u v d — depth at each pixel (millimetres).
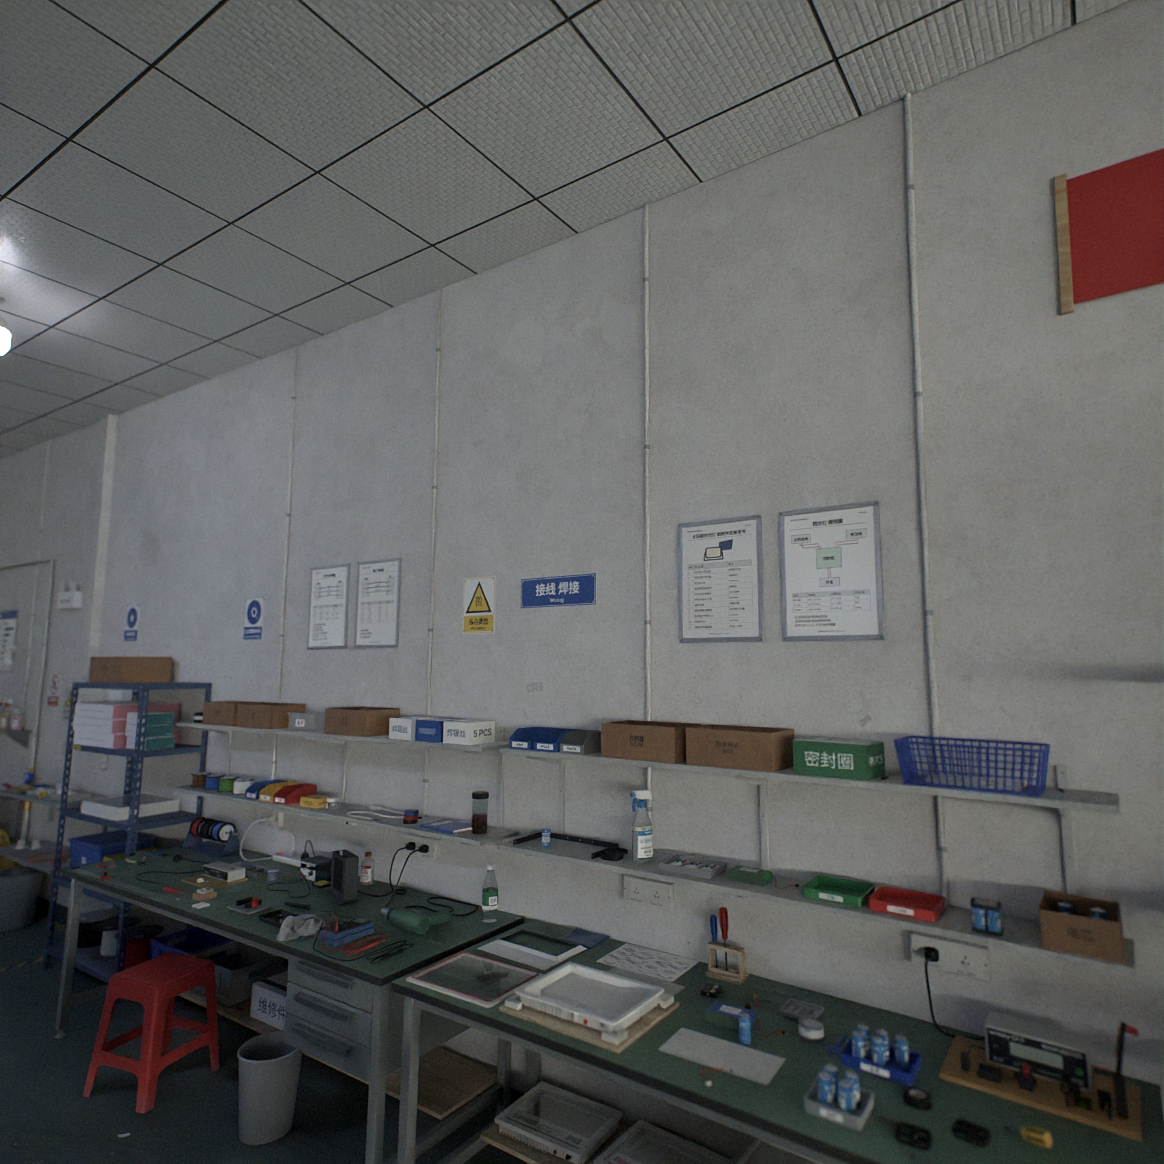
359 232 3328
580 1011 2147
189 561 4962
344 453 4134
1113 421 2127
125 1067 3220
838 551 2516
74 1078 3410
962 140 2437
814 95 2538
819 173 2703
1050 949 1882
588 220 3224
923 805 2299
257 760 4301
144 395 5354
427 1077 3021
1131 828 2015
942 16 2249
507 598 3346
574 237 3334
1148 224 2122
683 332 2960
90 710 4665
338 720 3543
